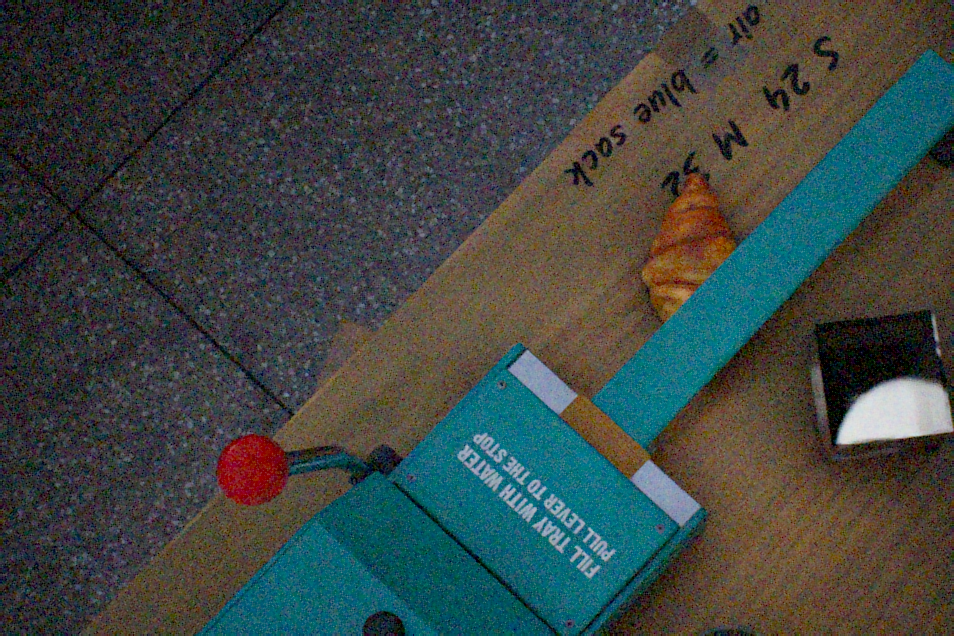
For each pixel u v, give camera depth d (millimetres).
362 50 2746
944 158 1821
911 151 1734
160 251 2709
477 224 2704
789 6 1854
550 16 2746
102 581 2642
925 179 1826
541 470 1675
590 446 1677
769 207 1825
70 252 2712
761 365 1803
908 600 1767
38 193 2726
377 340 1816
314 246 2705
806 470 1787
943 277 1811
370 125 2729
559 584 1660
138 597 1785
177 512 2654
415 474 1677
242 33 2754
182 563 1789
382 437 1802
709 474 1789
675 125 1840
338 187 2717
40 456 2670
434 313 1818
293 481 1798
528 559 1663
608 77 2731
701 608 1771
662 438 1795
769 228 1727
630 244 1823
